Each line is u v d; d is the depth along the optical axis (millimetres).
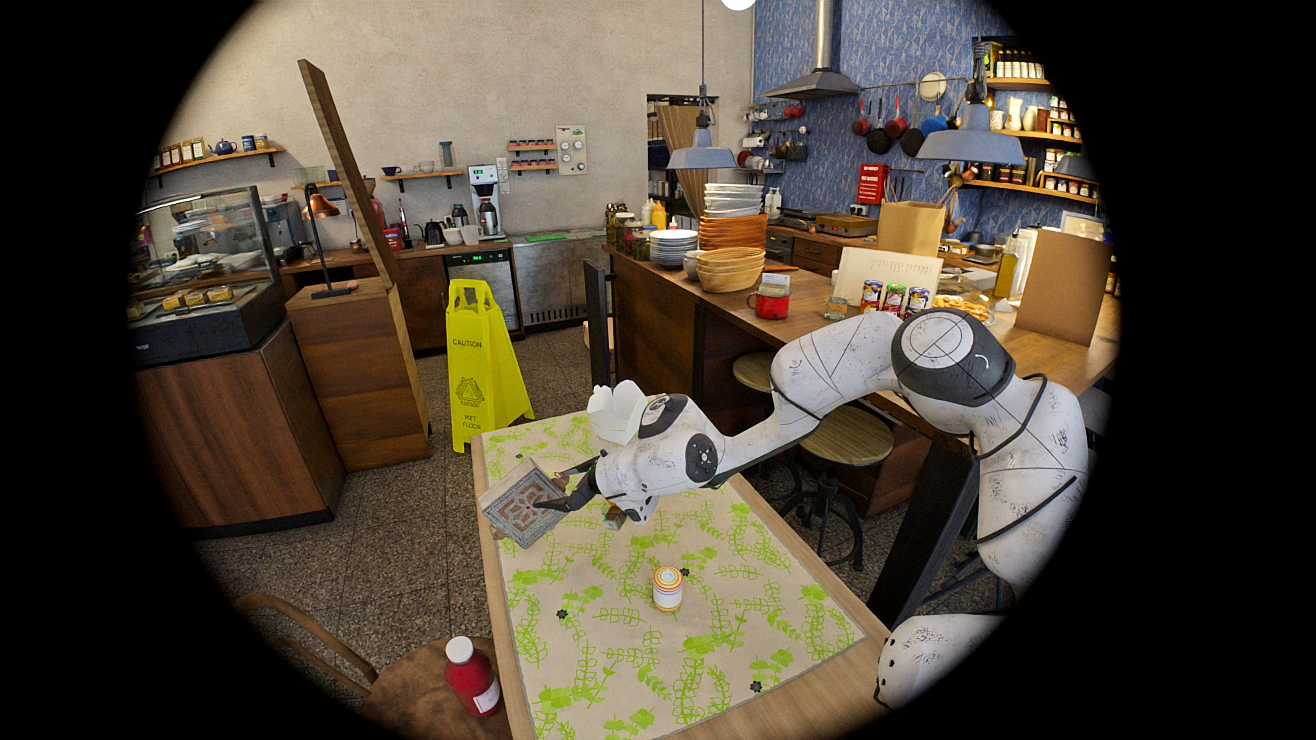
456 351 2112
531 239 3530
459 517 1819
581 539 854
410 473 2093
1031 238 1454
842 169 3328
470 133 3444
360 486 1994
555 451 1126
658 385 2170
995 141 977
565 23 3375
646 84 3787
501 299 3440
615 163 3951
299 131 2993
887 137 2830
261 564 1507
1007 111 2146
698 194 4489
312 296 1749
